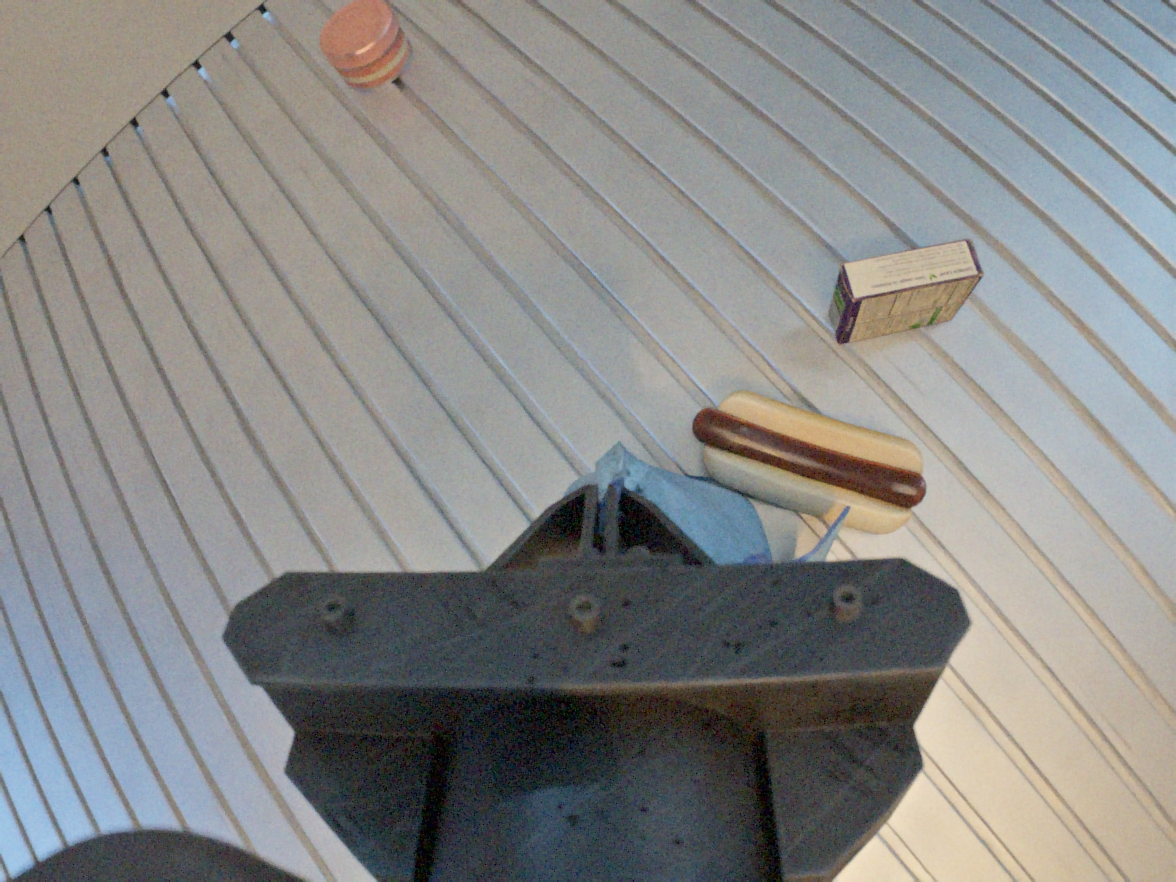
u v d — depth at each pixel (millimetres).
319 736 124
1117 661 408
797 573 107
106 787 524
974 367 470
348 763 120
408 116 616
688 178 546
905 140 519
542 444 518
